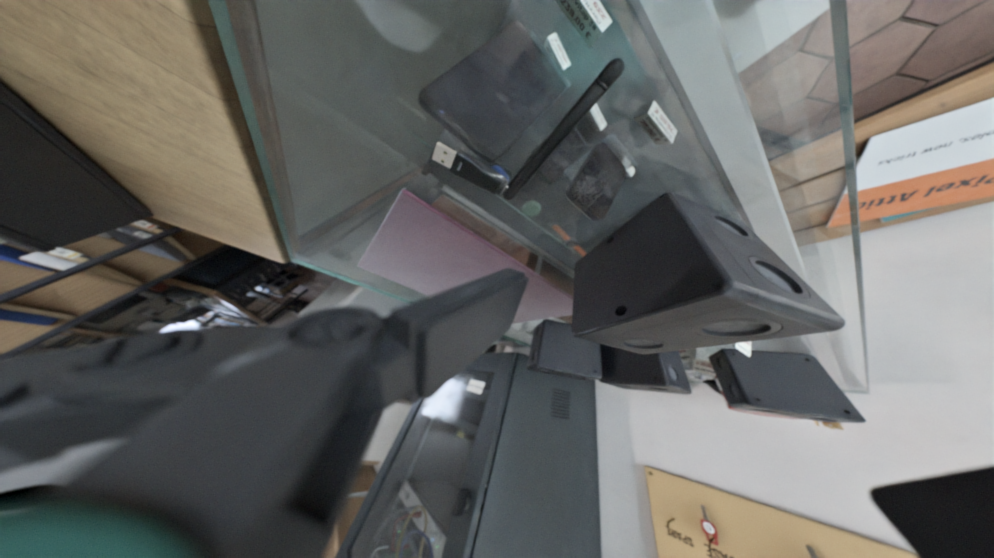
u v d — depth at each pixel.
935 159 0.388
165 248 0.959
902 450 0.361
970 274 0.418
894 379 0.405
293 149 0.210
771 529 0.390
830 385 0.264
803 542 0.363
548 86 0.206
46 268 0.834
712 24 0.079
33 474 1.439
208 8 0.100
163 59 0.114
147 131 0.159
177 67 0.117
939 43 0.497
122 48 0.113
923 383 0.384
